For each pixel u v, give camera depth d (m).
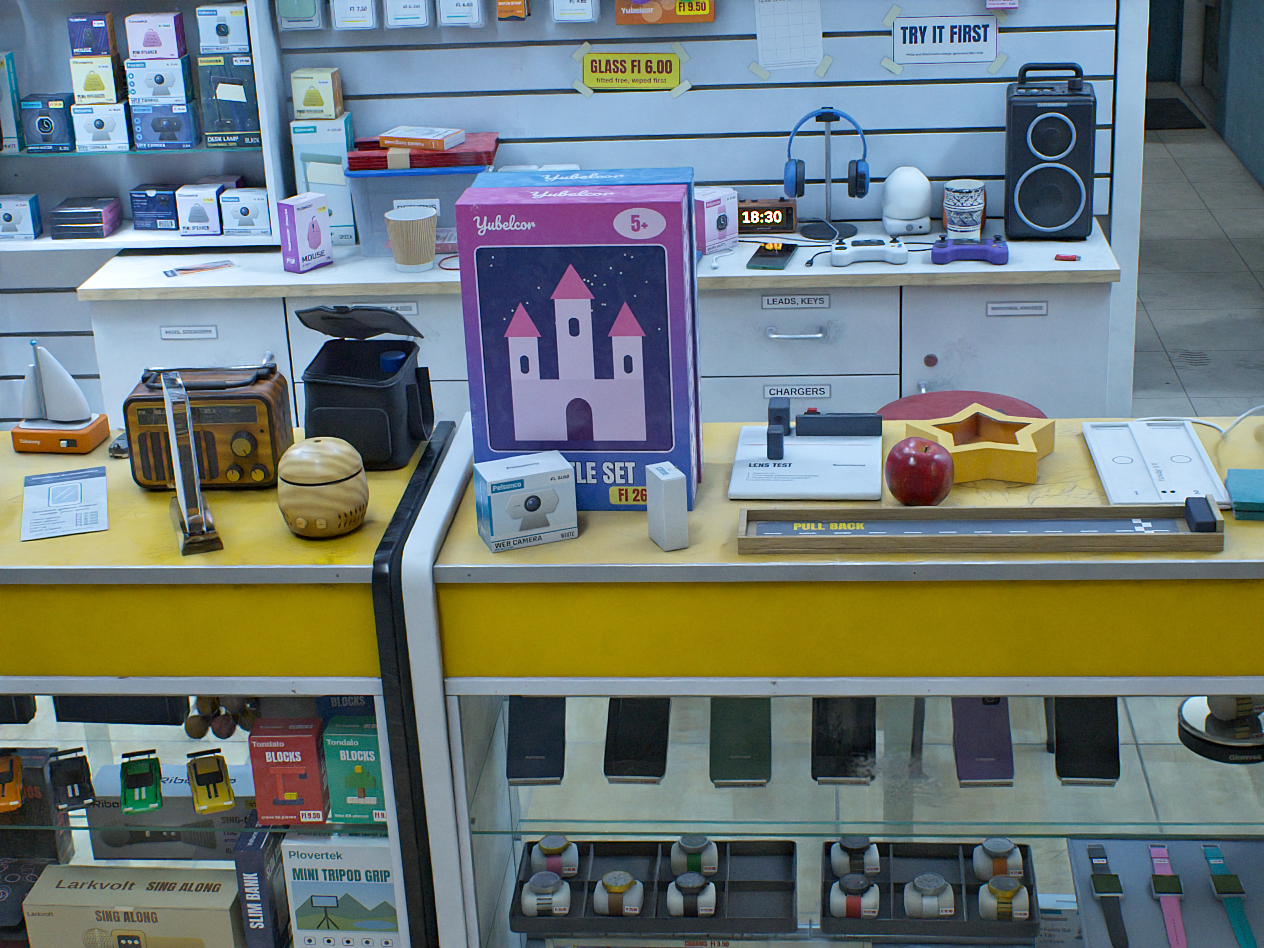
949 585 2.206
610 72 4.164
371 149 4.185
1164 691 2.224
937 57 4.097
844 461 2.444
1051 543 2.201
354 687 2.308
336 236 4.233
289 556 2.286
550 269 2.266
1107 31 4.050
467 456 2.487
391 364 2.553
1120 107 4.101
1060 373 3.945
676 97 4.171
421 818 2.408
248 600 2.285
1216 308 6.364
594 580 2.231
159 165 4.330
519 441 2.347
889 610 2.223
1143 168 8.055
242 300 4.032
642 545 2.271
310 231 4.051
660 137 4.219
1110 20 4.042
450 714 2.311
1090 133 3.934
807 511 2.296
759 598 2.231
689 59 4.142
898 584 2.210
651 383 2.302
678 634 2.255
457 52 4.177
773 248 4.042
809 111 4.160
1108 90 4.093
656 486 2.240
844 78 4.130
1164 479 2.346
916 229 4.108
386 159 4.059
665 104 4.180
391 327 2.525
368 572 2.251
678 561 2.227
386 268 4.065
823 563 2.203
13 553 2.328
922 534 2.250
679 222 2.229
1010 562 2.184
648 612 2.248
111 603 2.302
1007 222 4.032
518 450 2.351
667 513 2.235
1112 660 2.222
